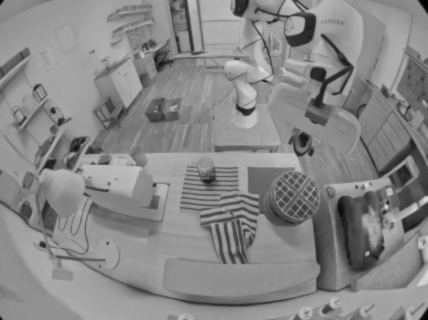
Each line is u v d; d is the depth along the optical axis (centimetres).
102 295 23.4
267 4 24.5
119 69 187.5
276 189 43.8
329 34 11.9
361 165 135.3
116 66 183.6
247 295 29.7
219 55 128.7
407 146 67.2
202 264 36.6
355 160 141.1
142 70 278.2
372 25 59.3
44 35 50.5
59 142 125.9
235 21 202.4
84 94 159.4
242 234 46.0
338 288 24.8
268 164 66.4
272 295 35.0
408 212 21.3
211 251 47.4
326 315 12.7
